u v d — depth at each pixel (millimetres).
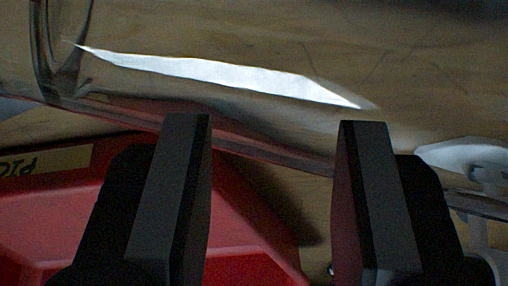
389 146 103
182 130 105
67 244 431
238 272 413
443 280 78
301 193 355
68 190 298
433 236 92
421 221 95
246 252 414
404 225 87
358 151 102
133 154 106
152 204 89
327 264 443
